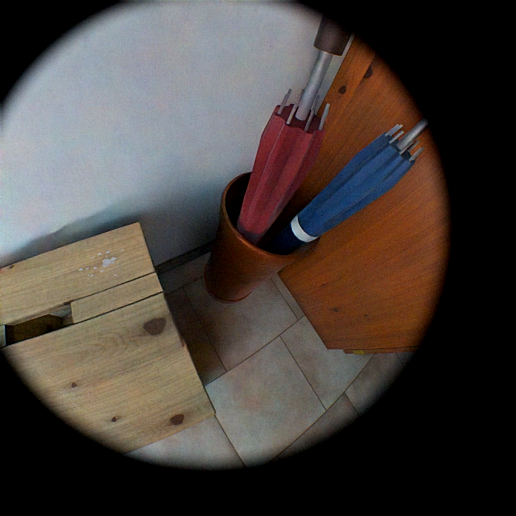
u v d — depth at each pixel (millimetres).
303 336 629
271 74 260
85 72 153
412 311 305
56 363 182
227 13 163
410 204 268
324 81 318
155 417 308
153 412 313
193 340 592
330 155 383
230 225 310
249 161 428
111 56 153
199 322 626
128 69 172
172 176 346
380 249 348
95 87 170
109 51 149
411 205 267
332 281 502
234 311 659
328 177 409
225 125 308
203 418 317
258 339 613
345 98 301
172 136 276
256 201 223
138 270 263
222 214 326
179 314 632
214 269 509
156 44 164
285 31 205
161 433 292
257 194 215
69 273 245
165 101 225
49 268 244
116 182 290
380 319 384
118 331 216
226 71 227
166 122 252
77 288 236
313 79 112
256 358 578
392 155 153
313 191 464
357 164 191
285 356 588
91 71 155
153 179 328
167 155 301
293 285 679
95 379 182
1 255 257
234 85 251
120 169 275
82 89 164
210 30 174
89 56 143
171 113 244
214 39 184
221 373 545
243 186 408
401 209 286
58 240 314
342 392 523
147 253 278
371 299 398
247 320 646
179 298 662
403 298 321
